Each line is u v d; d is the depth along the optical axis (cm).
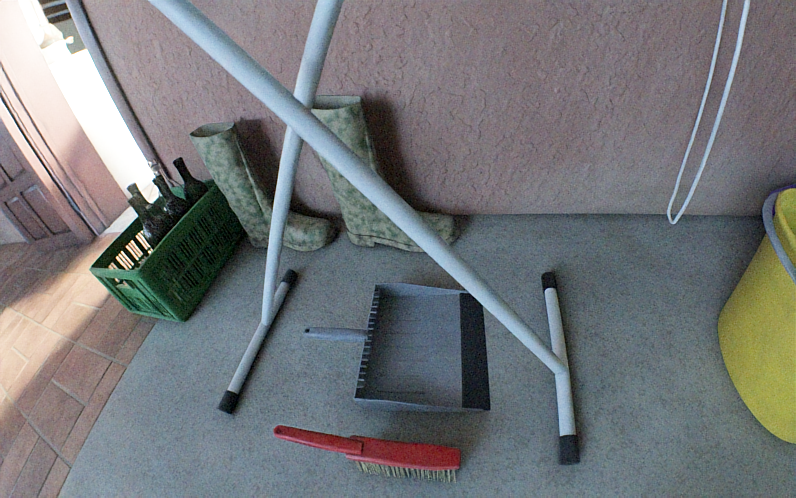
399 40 55.7
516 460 39.8
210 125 69.9
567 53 51.1
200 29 19.2
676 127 54.4
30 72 80.1
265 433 48.5
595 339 50.9
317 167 80.6
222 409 50.0
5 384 61.8
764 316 31.3
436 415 47.3
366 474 41.9
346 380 54.5
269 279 51.4
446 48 55.4
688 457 32.5
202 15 19.2
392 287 64.5
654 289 55.1
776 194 34.1
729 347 39.3
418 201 82.9
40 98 87.7
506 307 37.3
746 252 54.8
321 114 56.7
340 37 56.7
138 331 71.8
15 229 159.1
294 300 71.2
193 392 56.1
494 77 57.7
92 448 46.7
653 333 48.6
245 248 90.2
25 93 80.2
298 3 52.3
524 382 48.4
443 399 48.6
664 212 69.5
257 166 83.3
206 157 67.8
